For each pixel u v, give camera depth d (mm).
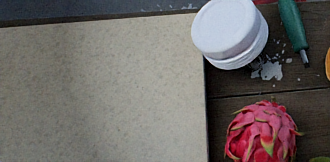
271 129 454
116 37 508
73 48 498
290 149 465
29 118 460
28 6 1521
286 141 453
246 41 454
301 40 562
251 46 467
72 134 456
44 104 467
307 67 559
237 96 564
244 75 566
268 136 436
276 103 504
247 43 457
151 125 467
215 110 543
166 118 472
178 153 457
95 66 490
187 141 463
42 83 477
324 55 589
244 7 470
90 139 455
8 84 473
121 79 486
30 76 479
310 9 619
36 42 497
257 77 567
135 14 592
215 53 453
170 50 507
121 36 509
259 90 559
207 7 494
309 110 554
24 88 473
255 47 472
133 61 497
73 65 489
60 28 507
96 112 468
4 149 444
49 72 483
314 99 561
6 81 475
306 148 532
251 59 478
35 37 500
